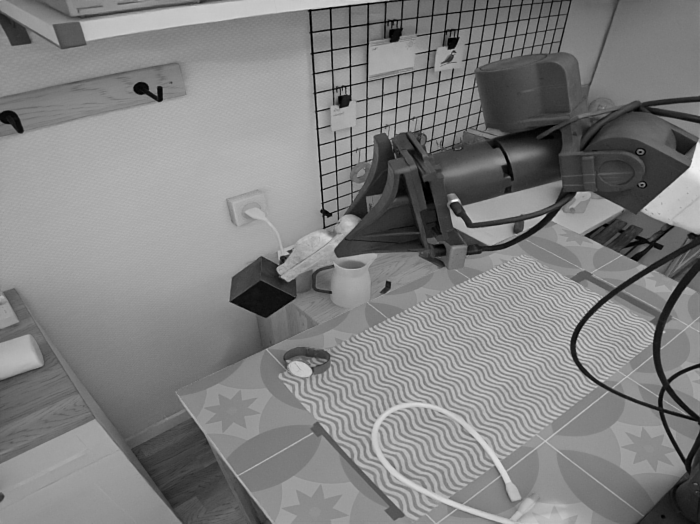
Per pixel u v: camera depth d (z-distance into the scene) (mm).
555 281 991
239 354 1630
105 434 855
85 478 893
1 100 775
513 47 1503
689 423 736
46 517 903
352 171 1368
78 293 1113
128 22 577
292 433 705
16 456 753
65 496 888
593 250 1081
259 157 1192
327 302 1248
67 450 829
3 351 794
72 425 763
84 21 548
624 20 1737
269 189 1272
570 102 370
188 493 1456
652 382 798
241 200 1201
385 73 1250
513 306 929
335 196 1444
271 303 477
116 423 1461
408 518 616
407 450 690
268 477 653
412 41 1241
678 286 409
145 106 952
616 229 1932
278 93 1117
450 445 698
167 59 922
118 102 898
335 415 729
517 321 897
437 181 387
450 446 697
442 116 1526
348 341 844
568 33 1668
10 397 783
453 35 1343
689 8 1572
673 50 1672
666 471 672
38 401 781
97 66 852
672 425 733
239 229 1292
